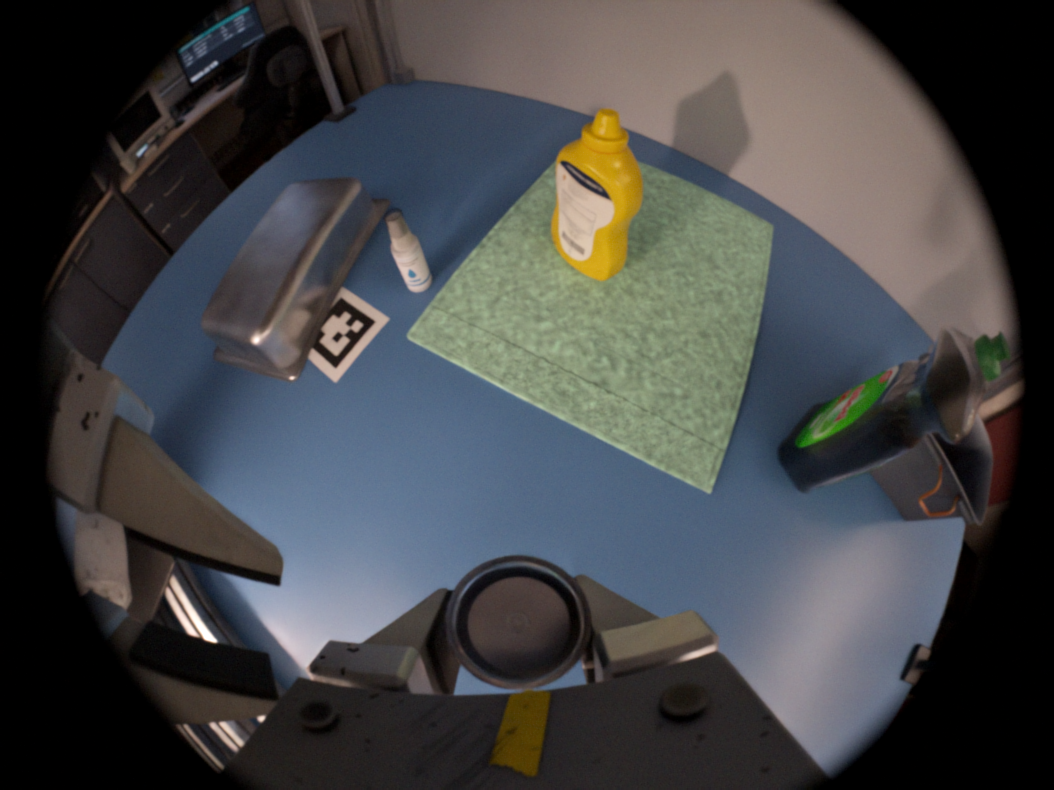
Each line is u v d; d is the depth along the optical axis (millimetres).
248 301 333
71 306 724
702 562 299
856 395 252
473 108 580
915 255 333
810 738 196
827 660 240
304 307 371
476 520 319
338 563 300
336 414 356
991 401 681
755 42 274
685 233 440
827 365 373
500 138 530
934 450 199
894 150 249
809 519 307
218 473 328
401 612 285
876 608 253
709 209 461
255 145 1882
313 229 369
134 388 370
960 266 263
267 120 1216
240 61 1184
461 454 341
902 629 231
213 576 282
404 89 644
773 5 203
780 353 379
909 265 355
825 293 416
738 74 338
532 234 434
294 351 370
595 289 403
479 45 516
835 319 400
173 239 1215
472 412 356
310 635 269
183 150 969
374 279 418
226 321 325
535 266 415
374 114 597
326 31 1187
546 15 402
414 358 378
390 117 584
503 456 340
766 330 390
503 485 331
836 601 267
